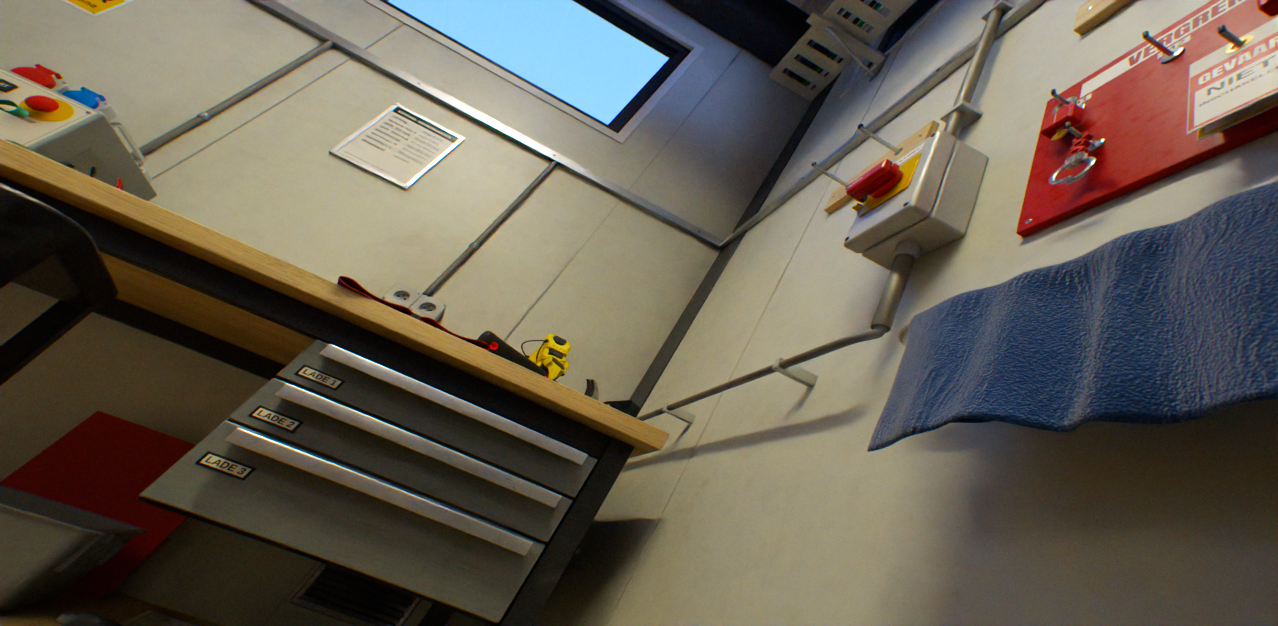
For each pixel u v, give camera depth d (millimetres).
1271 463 379
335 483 886
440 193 1957
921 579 522
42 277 591
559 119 2279
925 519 561
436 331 994
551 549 960
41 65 1700
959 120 1077
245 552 1387
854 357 871
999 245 762
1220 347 354
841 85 2547
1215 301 371
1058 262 650
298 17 2029
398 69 2084
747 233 2102
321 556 844
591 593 1100
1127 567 402
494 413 1033
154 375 1471
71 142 1224
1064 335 472
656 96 2520
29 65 1689
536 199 2083
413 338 976
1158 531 401
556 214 2086
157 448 1287
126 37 1816
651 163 2354
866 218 935
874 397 760
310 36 2040
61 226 483
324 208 1796
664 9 2794
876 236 901
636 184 2279
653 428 1058
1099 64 876
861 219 950
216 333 1447
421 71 2142
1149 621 375
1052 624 416
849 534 631
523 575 921
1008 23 1283
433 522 908
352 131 1941
